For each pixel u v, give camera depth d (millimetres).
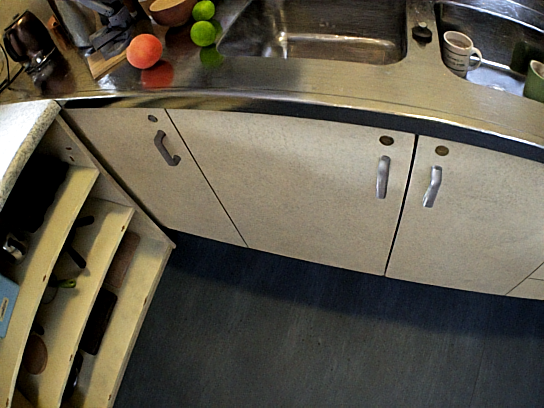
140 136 837
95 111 796
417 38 578
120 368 1208
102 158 1040
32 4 1064
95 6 654
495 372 914
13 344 748
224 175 873
